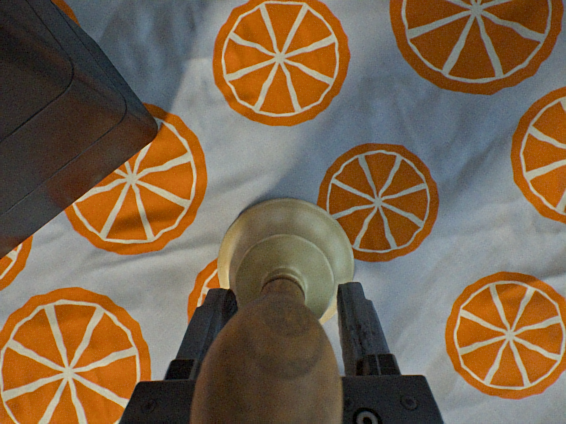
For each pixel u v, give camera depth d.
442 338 0.183
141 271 0.190
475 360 0.183
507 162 0.184
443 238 0.184
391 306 0.185
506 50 0.185
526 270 0.183
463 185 0.185
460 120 0.185
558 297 0.182
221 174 0.189
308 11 0.189
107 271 0.191
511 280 0.183
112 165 0.181
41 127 0.121
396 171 0.186
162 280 0.189
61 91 0.113
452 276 0.184
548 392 0.181
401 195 0.186
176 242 0.189
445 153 0.185
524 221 0.183
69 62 0.113
